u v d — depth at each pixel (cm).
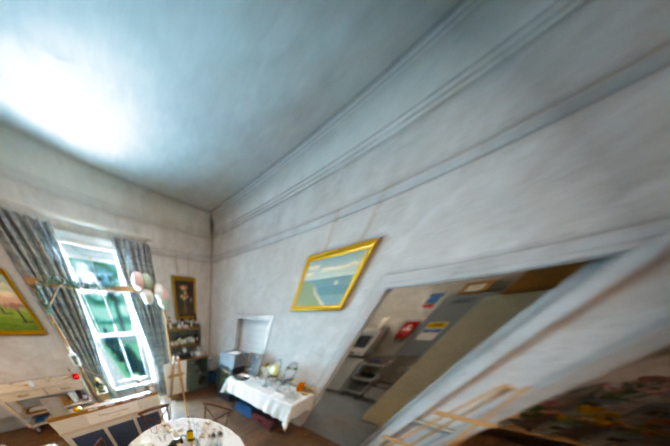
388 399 289.4
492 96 126.2
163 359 380.8
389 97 145.5
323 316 220.4
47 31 120.6
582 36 112.3
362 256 177.4
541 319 130.9
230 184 224.8
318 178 186.4
